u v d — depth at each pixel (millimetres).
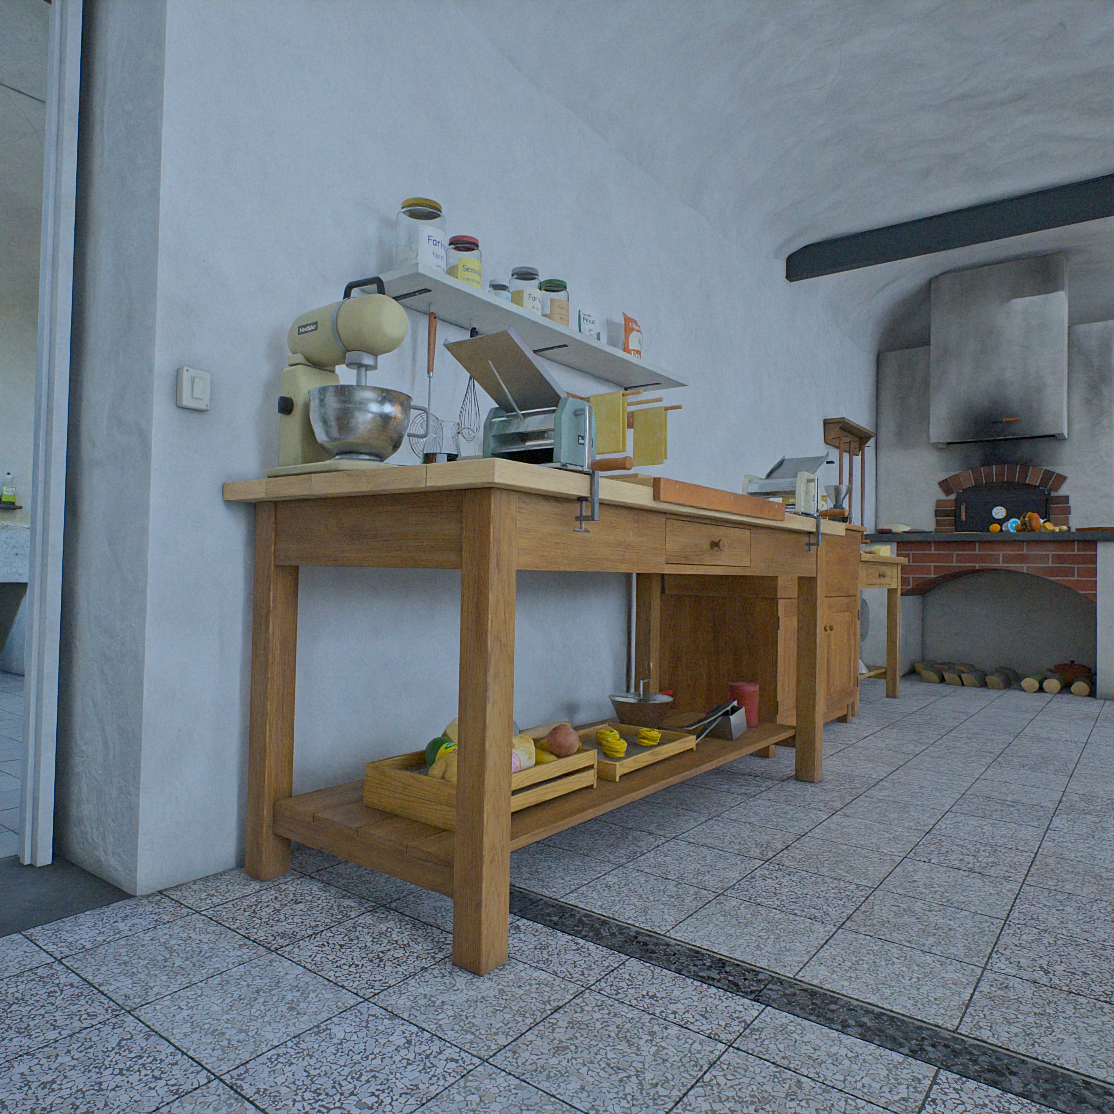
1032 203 3727
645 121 3130
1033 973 1386
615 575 3048
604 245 2983
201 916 1541
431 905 1614
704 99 3218
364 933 1485
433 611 2282
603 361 2717
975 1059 1134
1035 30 2978
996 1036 1192
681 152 3357
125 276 1735
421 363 2245
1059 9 2871
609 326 3011
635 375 2900
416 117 2229
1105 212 3562
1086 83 3208
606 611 3000
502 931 1373
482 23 2435
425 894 1668
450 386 2338
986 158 3671
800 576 2681
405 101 2196
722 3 2858
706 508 1849
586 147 2888
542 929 1516
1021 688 5071
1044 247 4996
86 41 1892
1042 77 3206
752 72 3187
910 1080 1083
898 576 4548
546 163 2702
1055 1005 1283
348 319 1642
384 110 2137
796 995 1297
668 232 3372
